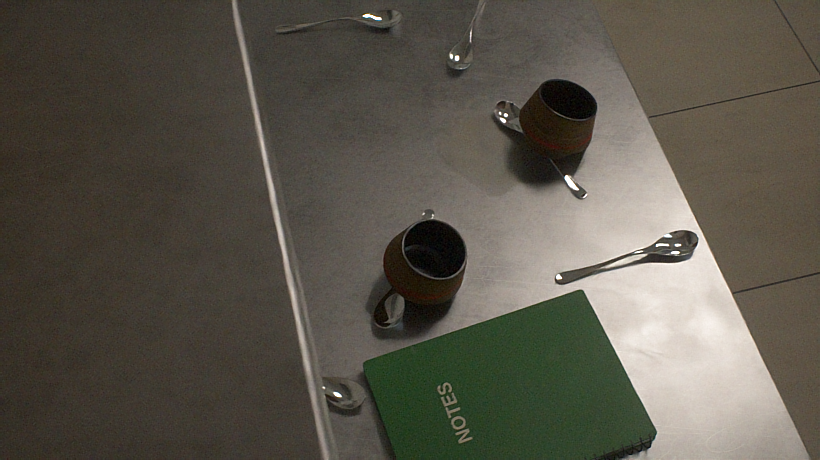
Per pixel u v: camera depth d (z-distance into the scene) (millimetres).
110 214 177
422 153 1024
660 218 973
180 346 162
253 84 193
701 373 883
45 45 200
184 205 178
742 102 2218
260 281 169
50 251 173
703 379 880
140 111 190
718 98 2226
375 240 969
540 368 878
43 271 171
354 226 978
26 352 163
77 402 158
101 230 175
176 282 169
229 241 173
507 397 864
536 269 946
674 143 2162
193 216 176
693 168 2125
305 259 959
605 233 965
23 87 194
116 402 157
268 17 1135
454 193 996
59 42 200
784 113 2197
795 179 2101
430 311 925
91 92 193
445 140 1032
